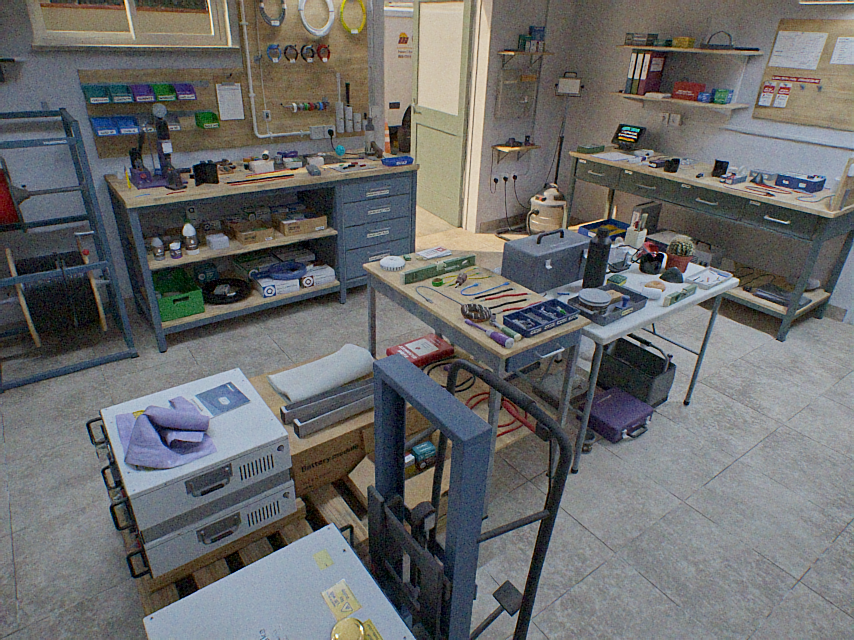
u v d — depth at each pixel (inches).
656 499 90.01
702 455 99.84
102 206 128.87
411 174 145.90
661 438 103.71
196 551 64.62
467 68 183.61
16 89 111.52
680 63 166.74
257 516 67.98
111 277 115.24
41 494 86.86
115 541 79.51
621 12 177.77
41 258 114.42
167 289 135.90
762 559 80.27
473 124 190.19
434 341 105.32
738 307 155.38
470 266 95.56
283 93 142.51
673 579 76.84
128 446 60.14
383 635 44.65
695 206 147.61
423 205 229.23
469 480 39.35
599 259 90.67
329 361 90.72
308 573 49.47
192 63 128.21
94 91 118.26
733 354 132.15
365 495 73.96
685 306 91.30
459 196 203.81
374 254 149.42
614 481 93.34
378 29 151.55
